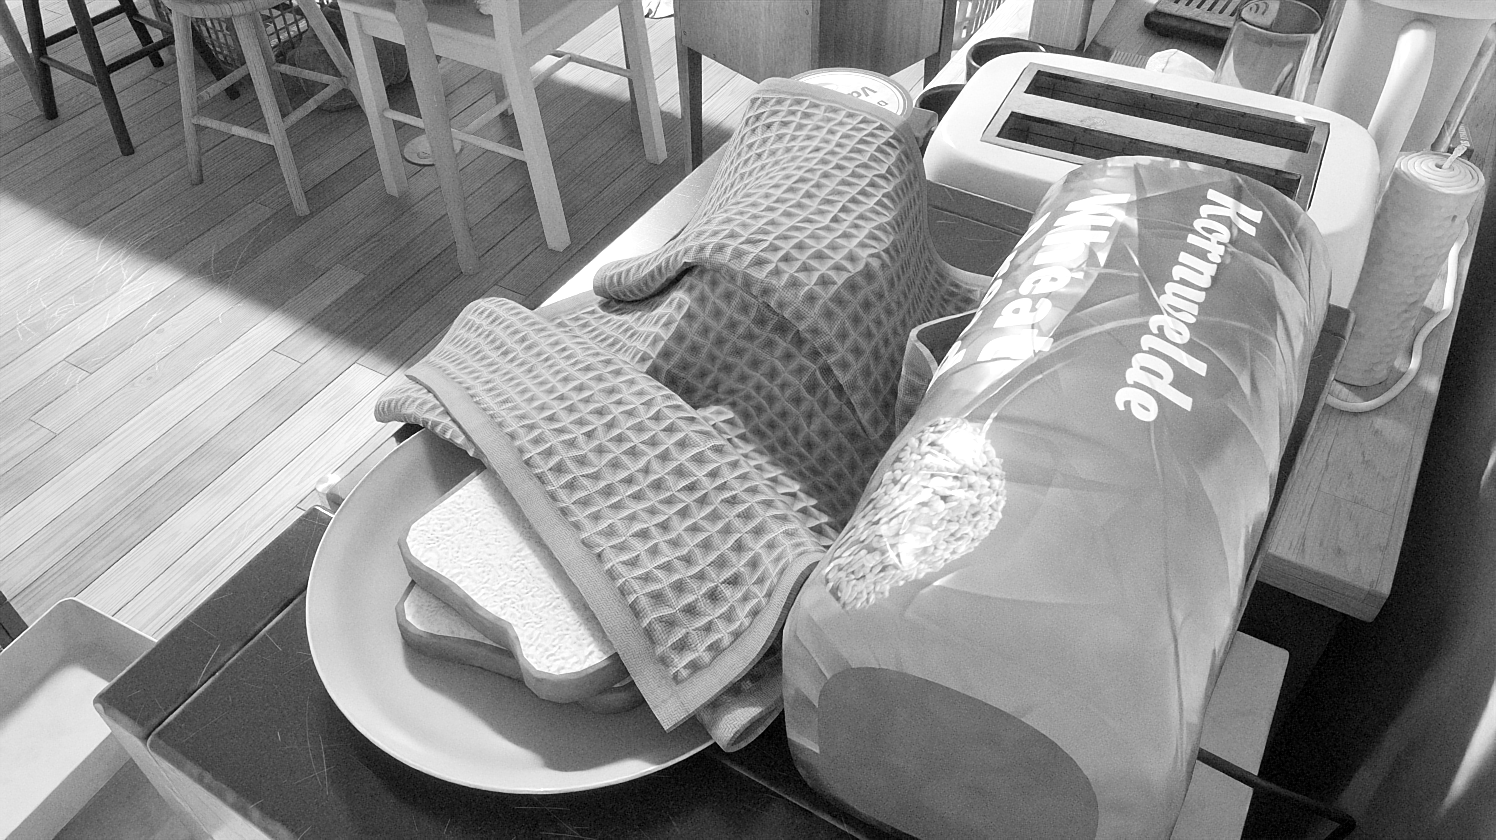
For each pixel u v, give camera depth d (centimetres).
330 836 37.8
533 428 44.6
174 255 246.0
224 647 43.3
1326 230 62.5
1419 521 97.7
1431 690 71.3
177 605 181.5
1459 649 68.5
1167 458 32.7
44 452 205.8
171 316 231.7
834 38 194.4
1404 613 88.7
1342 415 79.2
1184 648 29.9
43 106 284.5
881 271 47.0
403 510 46.1
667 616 38.8
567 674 38.2
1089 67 75.3
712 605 39.2
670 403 44.9
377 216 254.4
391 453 47.1
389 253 244.8
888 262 47.7
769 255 46.4
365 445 205.2
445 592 41.1
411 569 41.9
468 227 231.9
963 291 56.1
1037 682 28.2
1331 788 90.1
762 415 46.8
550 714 39.9
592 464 43.3
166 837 139.2
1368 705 88.5
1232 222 40.4
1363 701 91.1
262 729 40.6
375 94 242.1
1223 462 33.7
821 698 33.0
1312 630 76.3
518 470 43.2
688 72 223.6
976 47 106.4
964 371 37.0
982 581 29.6
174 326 229.5
